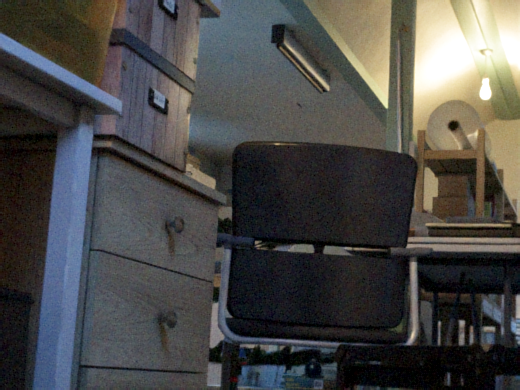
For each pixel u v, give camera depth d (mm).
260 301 2558
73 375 1683
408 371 1186
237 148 2604
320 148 2552
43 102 1494
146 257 1889
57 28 1729
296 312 2545
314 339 2467
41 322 1525
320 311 2547
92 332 1690
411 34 4491
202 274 2148
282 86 6688
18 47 1367
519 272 3692
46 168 1778
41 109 1488
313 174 2553
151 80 1869
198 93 6971
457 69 7107
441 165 4764
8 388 1369
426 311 5549
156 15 1882
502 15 6116
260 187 2570
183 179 2025
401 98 4407
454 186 4516
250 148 2578
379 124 7527
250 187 2578
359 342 2485
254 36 5734
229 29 5641
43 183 1774
